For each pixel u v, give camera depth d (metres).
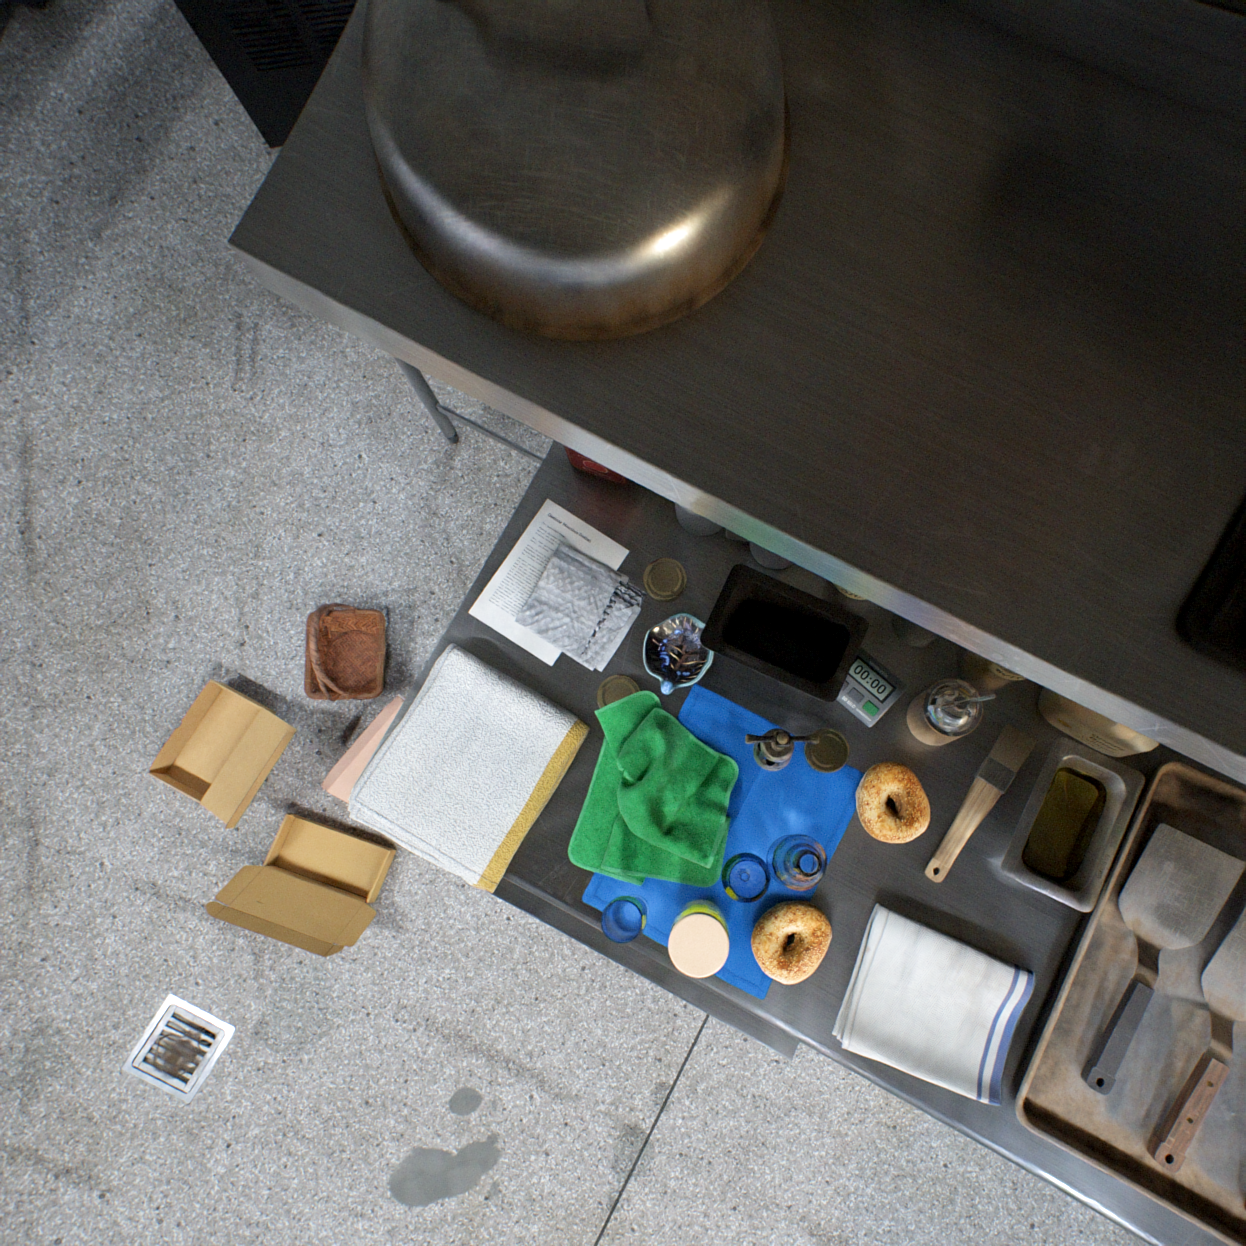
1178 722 0.465
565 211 0.443
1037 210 0.507
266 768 1.867
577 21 0.439
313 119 0.516
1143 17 0.490
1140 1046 1.057
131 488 2.127
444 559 2.100
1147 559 0.477
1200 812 1.096
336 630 2.058
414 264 0.504
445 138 0.444
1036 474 0.485
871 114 0.516
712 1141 1.910
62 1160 1.918
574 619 1.129
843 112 0.516
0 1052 1.949
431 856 1.087
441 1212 1.894
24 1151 1.922
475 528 2.111
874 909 1.073
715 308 0.500
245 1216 1.897
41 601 2.089
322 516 2.117
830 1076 1.927
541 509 1.160
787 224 0.507
